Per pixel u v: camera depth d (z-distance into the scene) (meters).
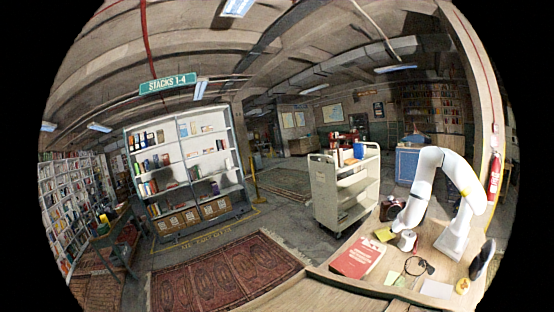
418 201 0.344
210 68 2.954
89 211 1.786
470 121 1.828
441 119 3.029
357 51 2.168
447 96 2.367
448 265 0.209
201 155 2.369
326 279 0.356
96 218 1.987
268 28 1.886
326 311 0.241
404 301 0.143
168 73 2.369
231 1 0.764
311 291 0.348
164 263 1.417
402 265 0.357
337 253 0.549
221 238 2.023
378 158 1.689
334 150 1.376
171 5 0.657
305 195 3.040
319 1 0.924
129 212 1.636
